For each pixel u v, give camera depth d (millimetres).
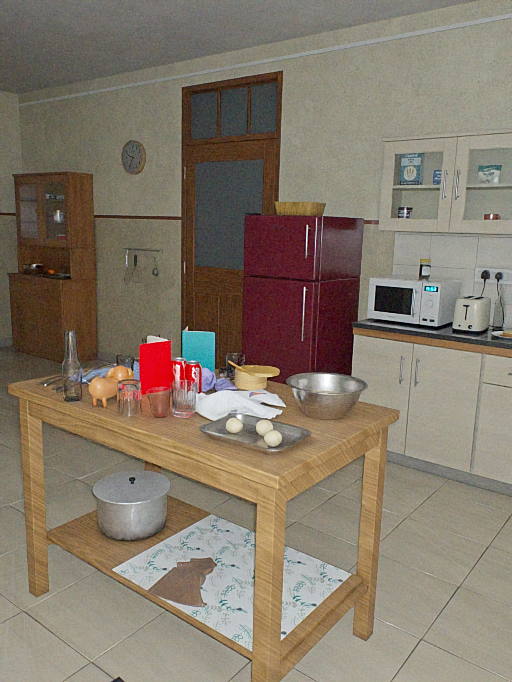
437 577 2448
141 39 4301
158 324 5471
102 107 5521
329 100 4074
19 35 4303
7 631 2054
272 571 1476
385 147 3574
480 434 3225
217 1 3529
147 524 2203
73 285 5732
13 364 5812
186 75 4818
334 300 3817
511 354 3063
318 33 4052
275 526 1457
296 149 4292
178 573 1997
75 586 2314
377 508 1962
